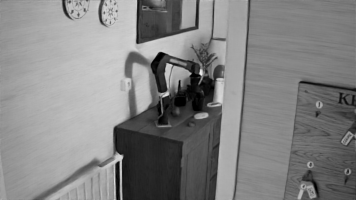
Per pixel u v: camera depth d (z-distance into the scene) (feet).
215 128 9.871
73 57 7.383
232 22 3.370
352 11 2.960
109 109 8.656
